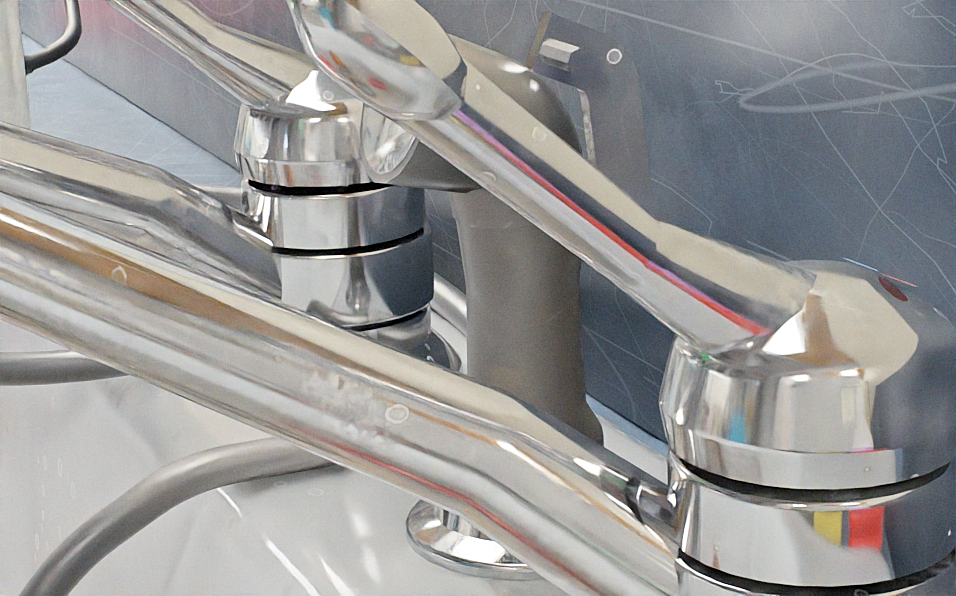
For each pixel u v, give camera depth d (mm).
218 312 375
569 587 380
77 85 1174
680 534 374
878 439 349
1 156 541
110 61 1147
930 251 462
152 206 564
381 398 373
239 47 574
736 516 359
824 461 349
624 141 488
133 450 604
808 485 352
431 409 374
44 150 549
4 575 761
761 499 356
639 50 574
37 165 546
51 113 1100
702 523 366
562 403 484
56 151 551
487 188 336
